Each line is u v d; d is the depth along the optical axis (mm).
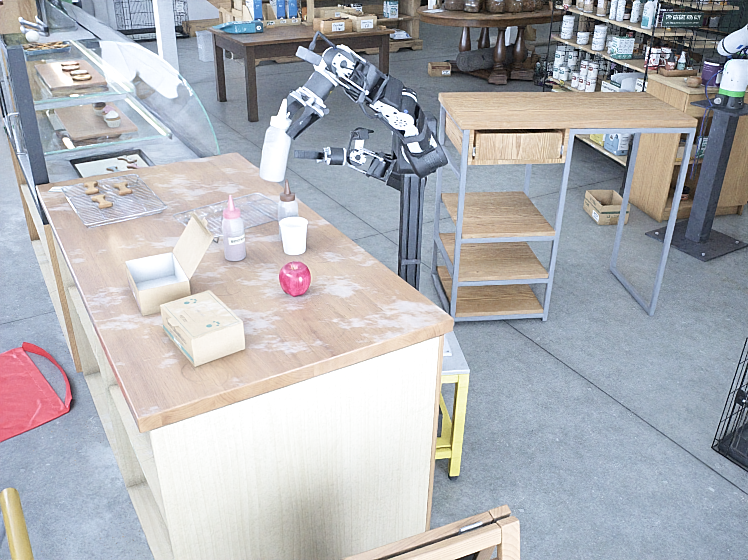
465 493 2368
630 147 4625
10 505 1058
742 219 4517
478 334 3251
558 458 2524
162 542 2028
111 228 2076
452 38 10486
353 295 1744
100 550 2125
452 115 3016
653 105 3157
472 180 5059
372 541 1857
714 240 4188
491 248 3477
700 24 4322
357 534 1810
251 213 2190
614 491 2381
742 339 3240
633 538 2199
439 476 2438
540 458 2523
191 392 1390
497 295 3447
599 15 4924
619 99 3241
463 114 2948
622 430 2663
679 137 4176
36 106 2313
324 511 1704
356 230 4257
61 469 2428
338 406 1578
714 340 3230
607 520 2266
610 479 2432
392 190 4857
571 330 3292
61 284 2599
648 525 2247
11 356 3011
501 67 7817
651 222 4443
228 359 1492
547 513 2292
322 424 1576
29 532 2177
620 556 2137
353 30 6552
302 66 8499
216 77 6844
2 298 3469
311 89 1518
